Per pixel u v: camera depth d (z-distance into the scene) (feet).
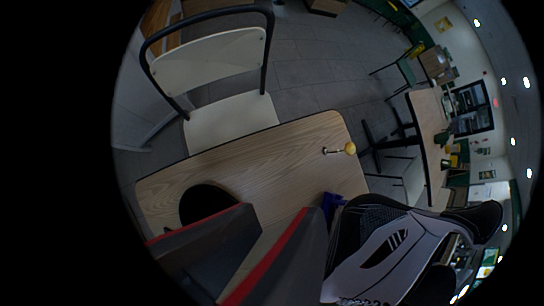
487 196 5.294
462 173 8.786
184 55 0.524
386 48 7.544
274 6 3.829
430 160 2.043
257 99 1.682
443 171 2.563
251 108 1.627
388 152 5.166
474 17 3.517
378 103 5.442
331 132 1.043
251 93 1.647
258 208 0.673
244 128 1.548
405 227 0.296
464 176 8.969
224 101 1.433
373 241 0.339
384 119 5.433
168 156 1.588
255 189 0.695
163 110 1.112
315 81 4.052
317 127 0.992
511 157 3.841
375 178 4.529
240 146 0.704
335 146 1.037
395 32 10.342
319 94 4.028
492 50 3.671
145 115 0.714
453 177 10.211
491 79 5.816
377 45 6.929
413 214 0.333
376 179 4.547
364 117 4.806
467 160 10.467
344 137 1.096
